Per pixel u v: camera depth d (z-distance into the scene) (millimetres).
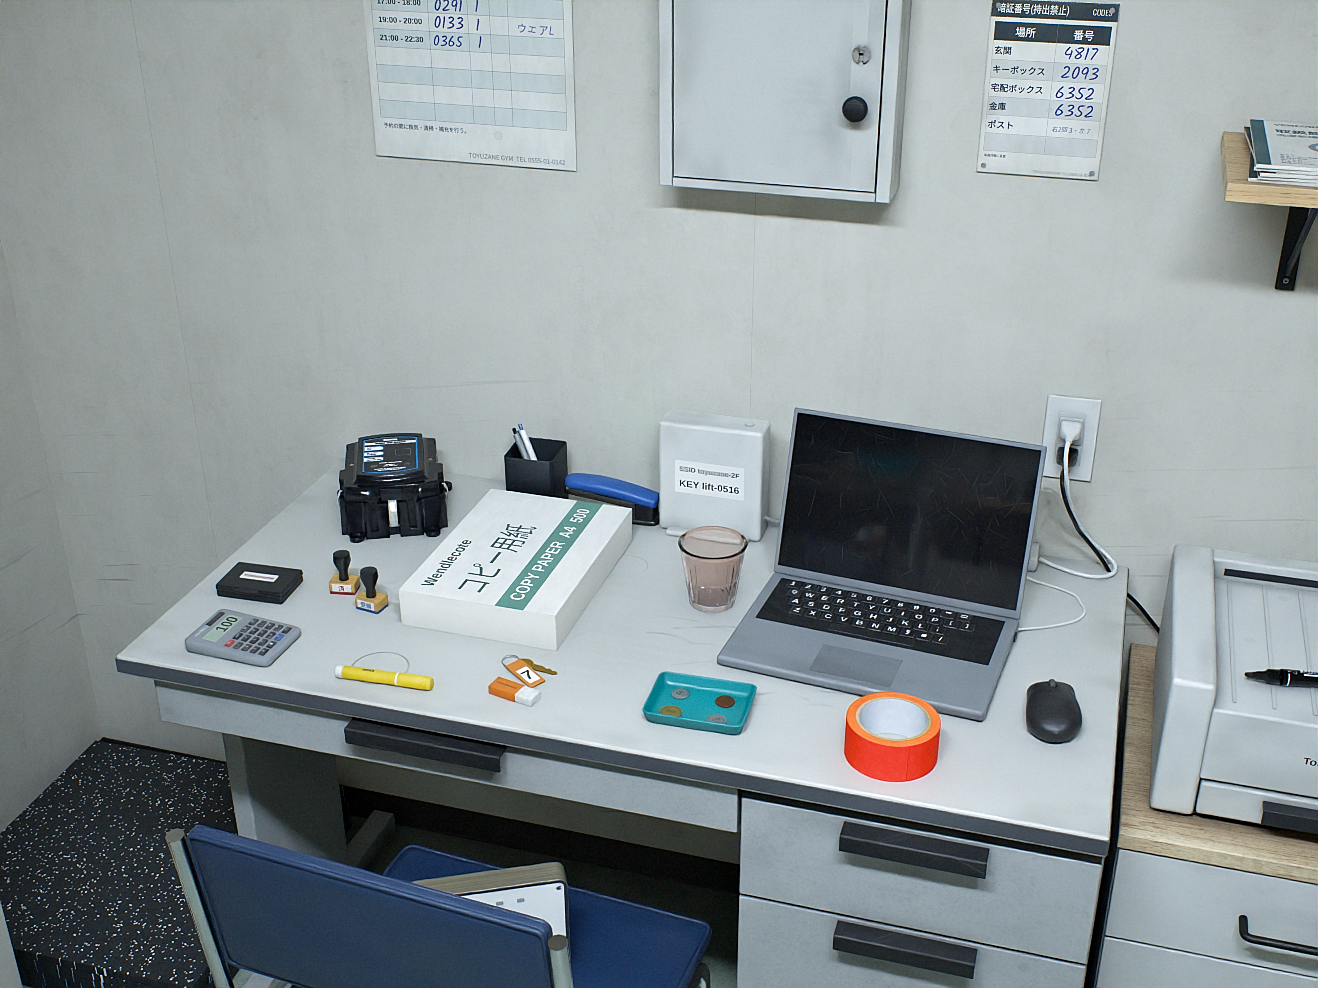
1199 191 1857
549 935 1395
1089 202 1901
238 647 1889
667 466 2144
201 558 2593
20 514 2556
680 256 2094
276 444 2440
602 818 2582
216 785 2681
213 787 2676
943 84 1891
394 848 2666
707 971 1880
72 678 2748
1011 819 1615
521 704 1804
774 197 2018
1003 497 1928
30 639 2622
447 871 1964
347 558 2013
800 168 1911
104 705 2821
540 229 2139
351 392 2354
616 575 2076
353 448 2258
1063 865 1637
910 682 1815
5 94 2303
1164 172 1859
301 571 2052
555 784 1800
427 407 2324
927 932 1737
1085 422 2021
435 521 2188
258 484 2487
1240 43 1772
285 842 2322
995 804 1636
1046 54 1835
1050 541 2117
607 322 2171
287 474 2460
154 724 2804
